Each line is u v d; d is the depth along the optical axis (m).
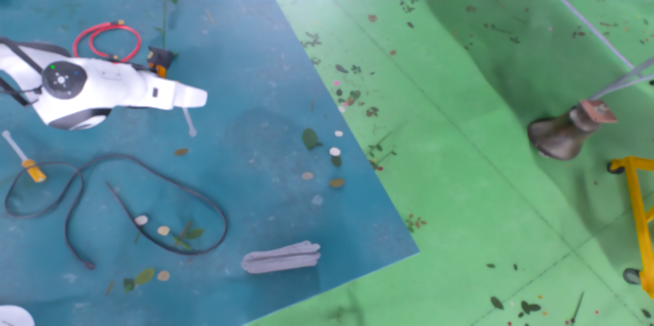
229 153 0.855
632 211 1.672
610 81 2.017
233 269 0.740
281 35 1.027
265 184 0.826
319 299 1.434
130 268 0.730
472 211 1.631
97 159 0.825
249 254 0.704
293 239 0.774
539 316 1.447
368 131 1.788
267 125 0.894
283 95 0.936
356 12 2.149
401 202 1.633
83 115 0.570
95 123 0.619
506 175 1.721
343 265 0.755
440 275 1.499
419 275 1.495
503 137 1.814
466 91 1.931
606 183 1.730
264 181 0.829
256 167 0.843
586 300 1.484
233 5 1.070
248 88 0.940
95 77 0.522
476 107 1.887
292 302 0.718
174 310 0.701
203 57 0.978
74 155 0.833
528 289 1.492
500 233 1.592
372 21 2.120
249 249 0.760
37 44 0.552
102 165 0.825
